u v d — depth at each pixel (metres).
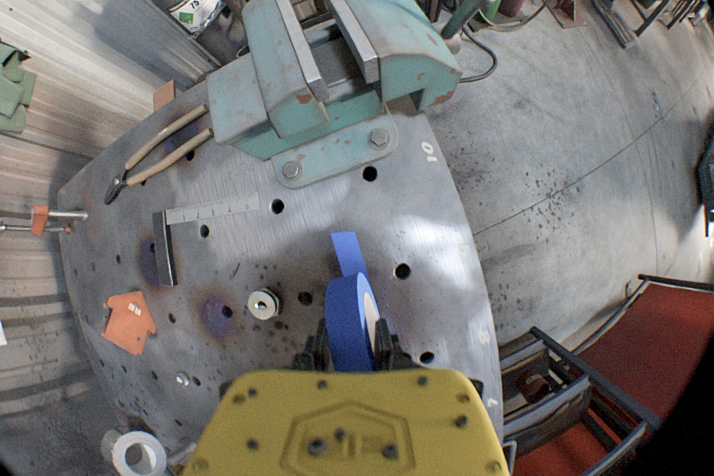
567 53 0.938
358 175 0.258
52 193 0.519
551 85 0.959
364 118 0.243
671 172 0.553
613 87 0.813
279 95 0.144
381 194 0.249
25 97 0.390
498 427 0.158
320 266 0.252
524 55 1.021
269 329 0.254
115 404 0.302
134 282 0.315
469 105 1.075
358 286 0.172
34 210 0.260
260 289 0.256
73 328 0.425
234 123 0.196
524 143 0.976
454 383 0.070
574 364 0.423
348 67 0.196
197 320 0.278
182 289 0.290
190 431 0.253
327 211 0.260
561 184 0.890
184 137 0.325
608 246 0.738
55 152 0.539
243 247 0.277
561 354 0.522
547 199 0.905
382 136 0.236
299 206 0.268
